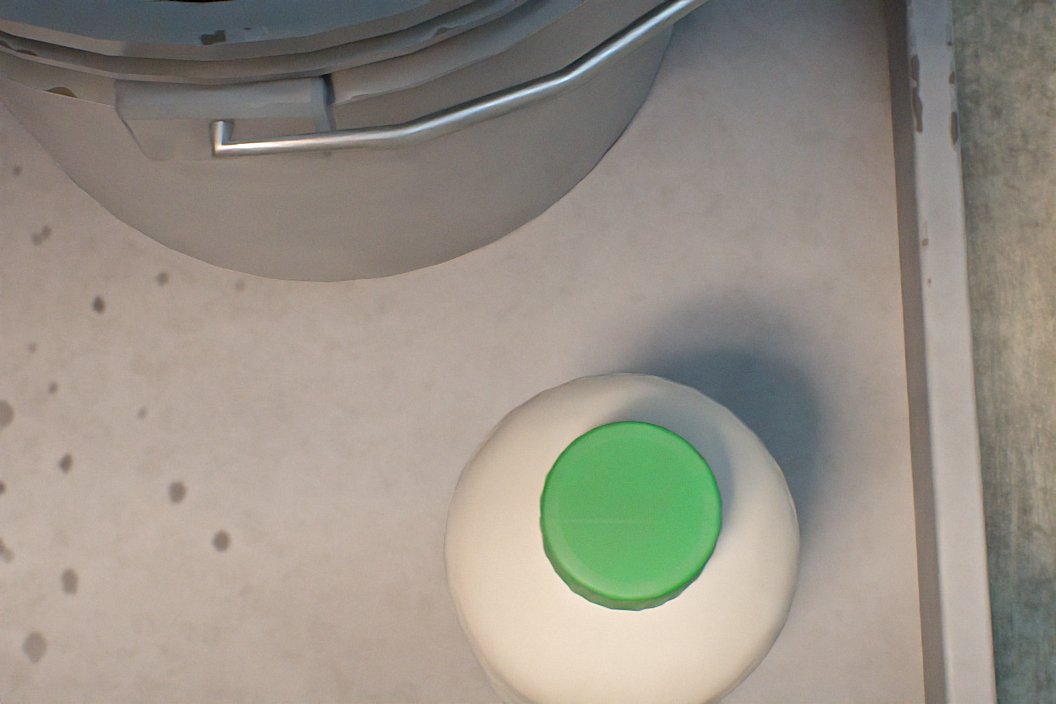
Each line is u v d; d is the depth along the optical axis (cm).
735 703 50.5
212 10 33.5
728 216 53.4
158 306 53.1
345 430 52.2
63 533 51.7
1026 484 69.8
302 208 45.6
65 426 52.4
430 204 47.1
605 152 53.4
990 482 69.9
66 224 53.6
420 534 51.6
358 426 52.3
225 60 34.7
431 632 51.0
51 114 42.4
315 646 51.0
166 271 53.3
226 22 33.5
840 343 52.6
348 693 50.7
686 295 53.0
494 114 36.3
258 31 33.5
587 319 52.8
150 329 52.9
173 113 35.1
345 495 51.8
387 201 46.0
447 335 52.8
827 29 54.6
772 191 53.6
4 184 53.9
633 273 53.1
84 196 53.8
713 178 53.7
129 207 49.6
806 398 52.3
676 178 53.7
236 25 33.5
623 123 52.6
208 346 52.8
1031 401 70.5
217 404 52.4
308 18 33.5
